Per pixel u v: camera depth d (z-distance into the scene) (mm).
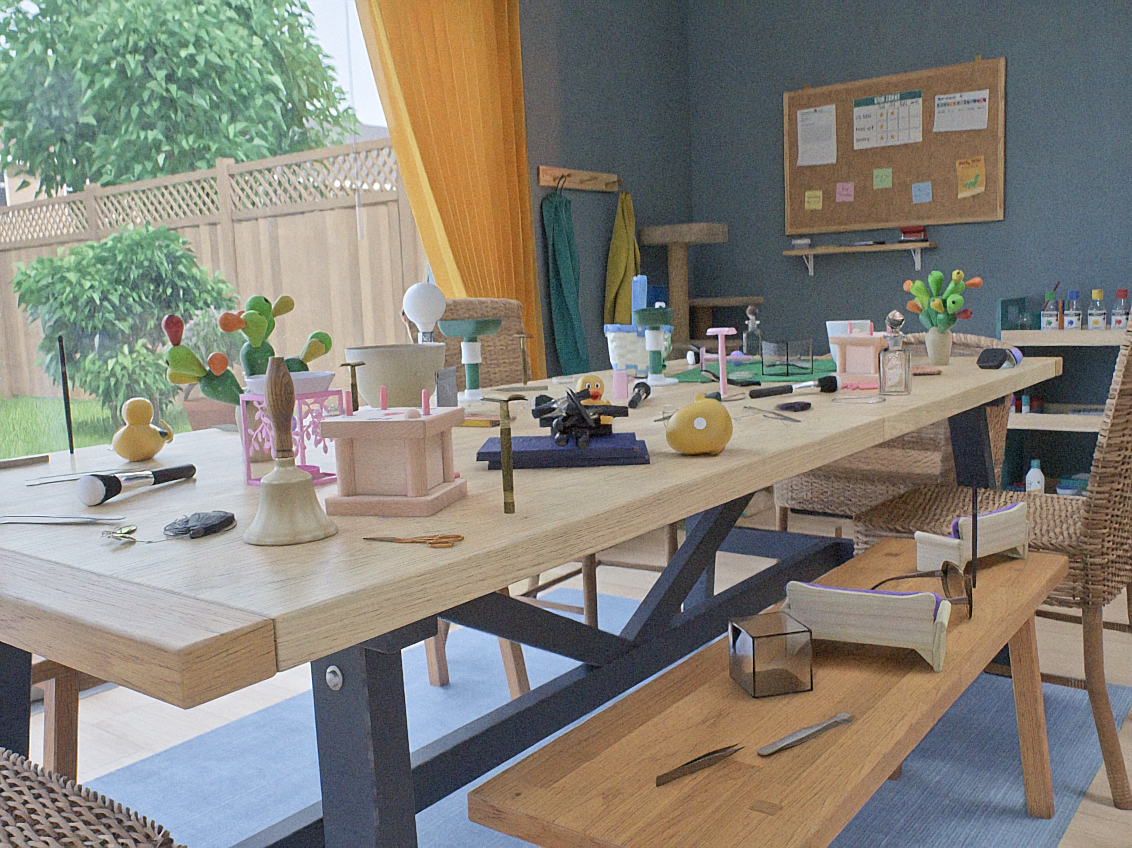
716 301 4442
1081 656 2543
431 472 1020
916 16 4046
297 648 695
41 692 2530
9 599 759
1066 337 3530
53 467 1382
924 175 4089
